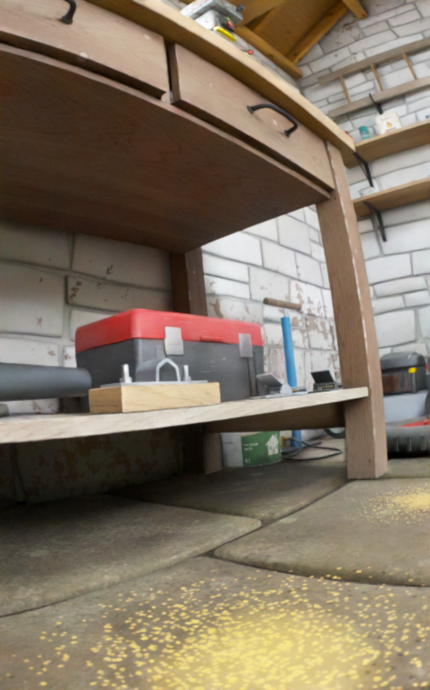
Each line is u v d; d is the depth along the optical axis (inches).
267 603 15.67
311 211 88.50
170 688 9.96
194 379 34.18
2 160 27.07
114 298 49.61
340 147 40.89
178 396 21.60
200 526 28.50
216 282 62.74
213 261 63.08
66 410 43.55
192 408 21.37
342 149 41.30
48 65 18.42
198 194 37.29
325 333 84.31
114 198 36.36
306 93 98.84
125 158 29.91
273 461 53.14
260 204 40.24
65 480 41.93
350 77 89.32
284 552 21.48
